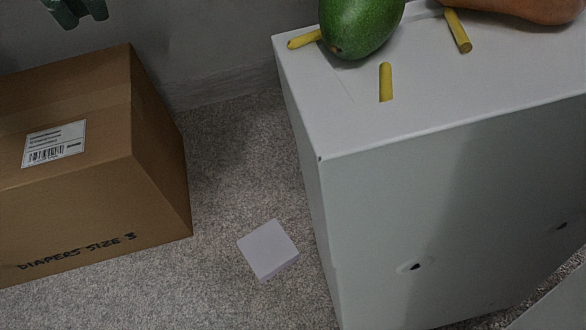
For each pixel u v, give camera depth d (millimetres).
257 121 1044
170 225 825
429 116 245
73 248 801
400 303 533
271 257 797
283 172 948
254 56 1030
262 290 798
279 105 1066
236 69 1038
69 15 429
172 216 802
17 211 675
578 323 187
